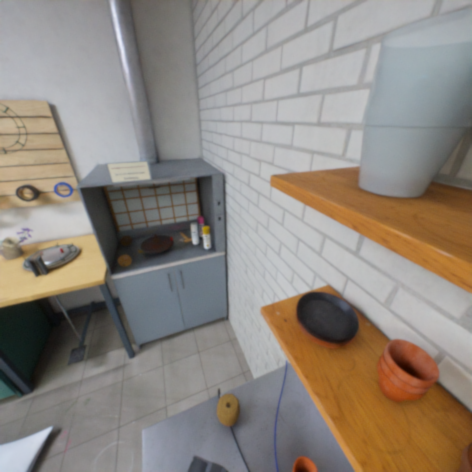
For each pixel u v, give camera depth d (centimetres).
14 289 126.1
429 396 38.7
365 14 41.6
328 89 53.2
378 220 22.0
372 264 50.3
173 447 67.1
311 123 60.7
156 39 145.6
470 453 26.7
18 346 158.4
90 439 133.5
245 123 100.1
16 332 159.0
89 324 207.9
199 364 174.3
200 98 167.5
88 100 146.5
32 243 172.5
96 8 129.2
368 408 37.1
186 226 199.0
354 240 53.8
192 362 175.7
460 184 33.3
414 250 18.7
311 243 69.8
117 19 124.7
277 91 72.6
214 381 163.0
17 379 146.4
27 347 167.2
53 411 146.2
